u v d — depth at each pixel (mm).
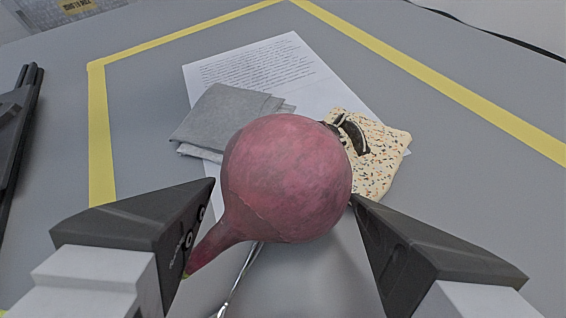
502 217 167
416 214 176
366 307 146
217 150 222
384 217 83
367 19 362
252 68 318
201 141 223
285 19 395
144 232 52
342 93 266
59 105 321
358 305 147
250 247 176
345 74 287
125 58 380
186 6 485
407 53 298
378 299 147
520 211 168
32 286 177
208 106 260
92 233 50
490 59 272
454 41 301
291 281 159
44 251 194
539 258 150
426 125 225
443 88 252
